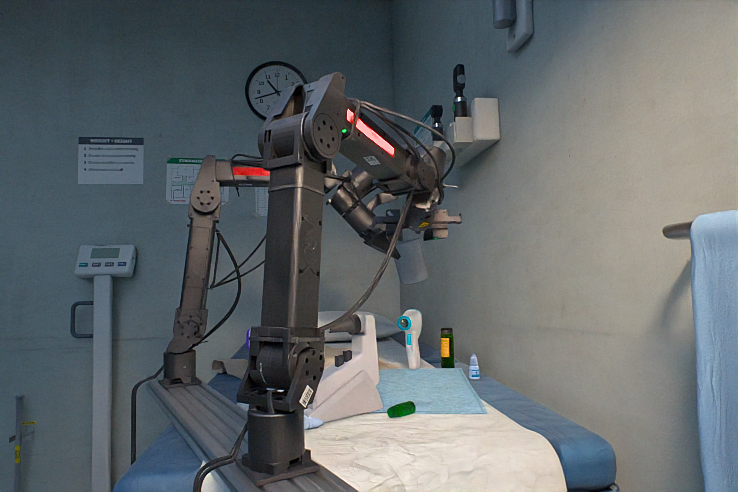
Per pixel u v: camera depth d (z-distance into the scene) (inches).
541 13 36.87
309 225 22.17
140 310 86.81
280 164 22.31
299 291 21.36
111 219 87.19
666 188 24.49
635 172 26.75
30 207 85.48
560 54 34.27
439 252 65.69
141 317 86.75
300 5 94.67
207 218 39.56
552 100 35.47
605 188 29.43
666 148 24.45
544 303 37.15
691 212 22.94
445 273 63.06
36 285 84.75
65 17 88.49
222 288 89.00
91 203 86.91
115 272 83.23
